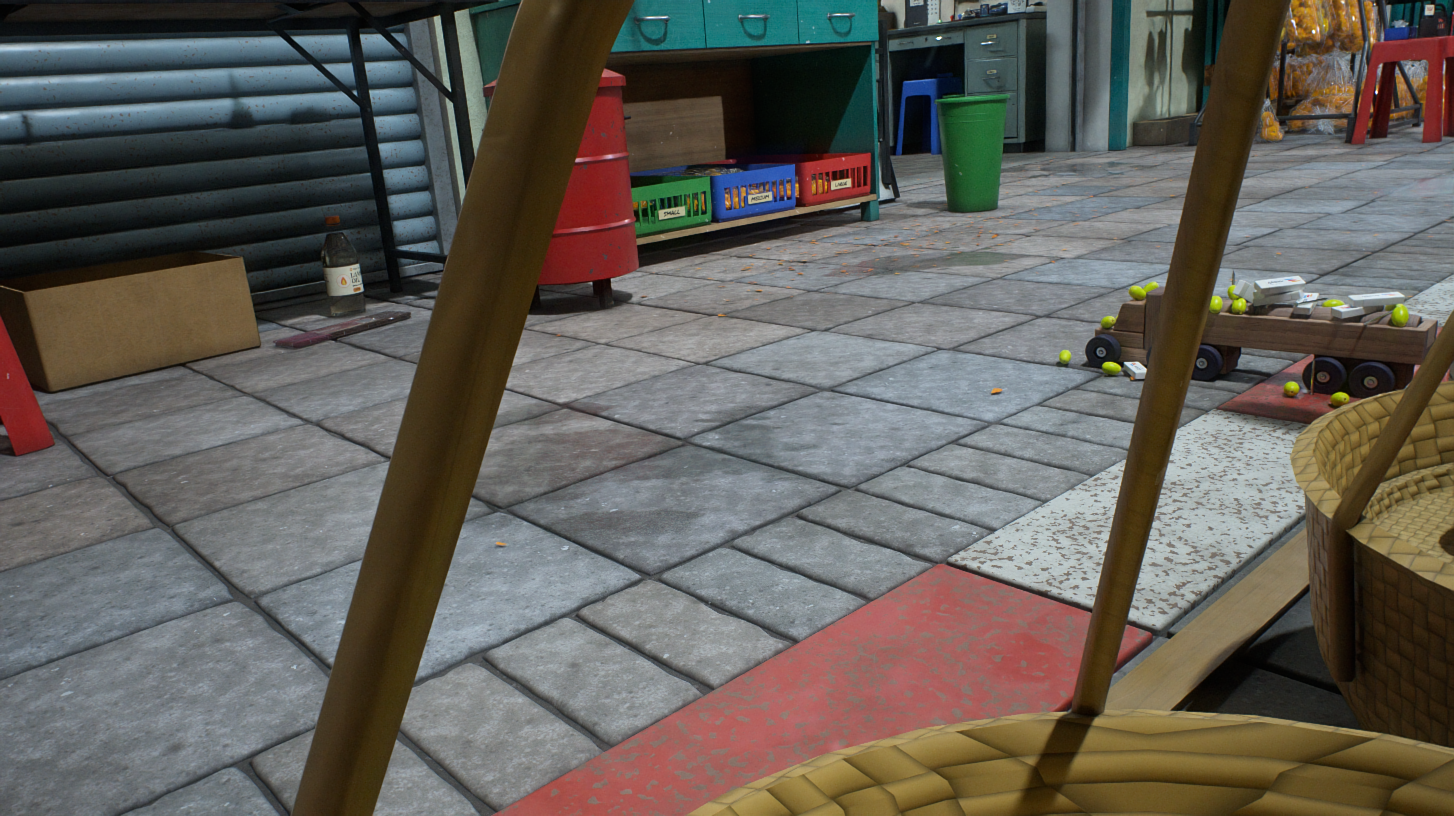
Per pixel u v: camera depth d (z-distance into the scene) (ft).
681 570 3.435
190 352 7.238
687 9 9.451
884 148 13.261
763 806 1.209
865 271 8.581
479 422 0.412
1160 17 19.097
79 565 3.893
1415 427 2.419
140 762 2.619
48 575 3.824
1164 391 0.967
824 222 11.990
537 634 3.092
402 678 0.448
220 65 9.000
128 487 4.734
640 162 11.768
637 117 11.640
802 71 12.055
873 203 11.697
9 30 7.433
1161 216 10.309
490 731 2.631
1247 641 2.677
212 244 9.186
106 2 6.151
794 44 10.460
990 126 11.456
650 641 2.998
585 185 7.562
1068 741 1.295
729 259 9.875
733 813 1.192
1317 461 2.080
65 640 3.302
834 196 11.239
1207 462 3.949
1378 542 1.713
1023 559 3.288
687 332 6.927
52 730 2.793
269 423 5.574
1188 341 0.926
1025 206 11.920
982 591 3.110
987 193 11.724
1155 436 1.004
